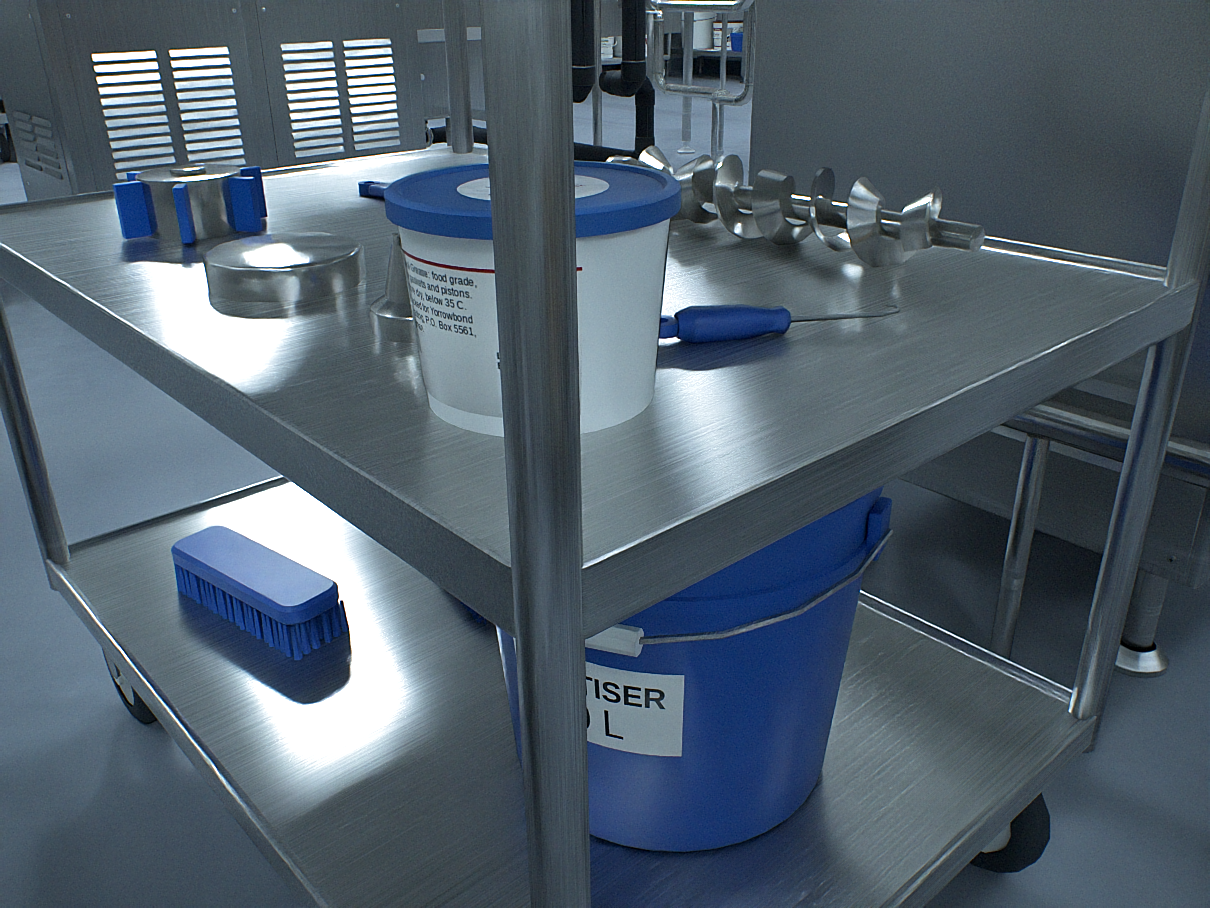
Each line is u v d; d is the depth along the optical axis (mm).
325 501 446
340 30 2718
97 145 2417
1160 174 927
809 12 1148
